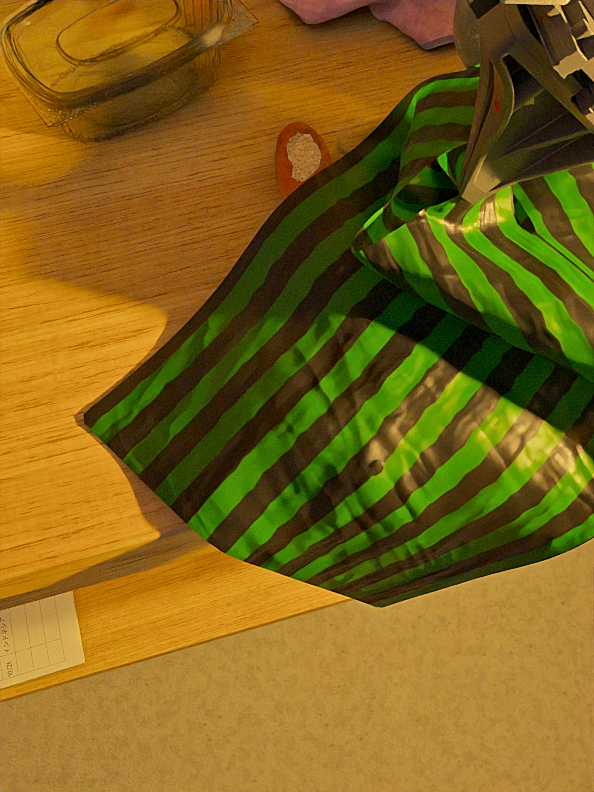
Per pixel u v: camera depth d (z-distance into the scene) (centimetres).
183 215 49.6
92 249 48.5
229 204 50.0
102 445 43.3
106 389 44.6
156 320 46.5
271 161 51.4
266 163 51.3
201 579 107.3
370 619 121.6
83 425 43.7
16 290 47.3
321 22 55.3
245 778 112.5
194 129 52.4
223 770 112.9
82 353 45.6
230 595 106.4
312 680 118.0
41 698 116.8
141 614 105.3
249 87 54.0
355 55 55.3
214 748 114.1
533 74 30.0
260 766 113.2
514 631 121.0
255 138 52.2
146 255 48.4
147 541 41.3
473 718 115.9
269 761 113.4
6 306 46.8
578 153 36.4
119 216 49.5
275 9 57.1
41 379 44.9
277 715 115.9
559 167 37.0
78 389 44.6
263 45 55.6
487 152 36.2
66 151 51.6
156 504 41.9
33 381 44.8
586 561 125.5
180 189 50.4
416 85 54.1
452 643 120.2
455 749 114.2
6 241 48.7
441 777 112.7
